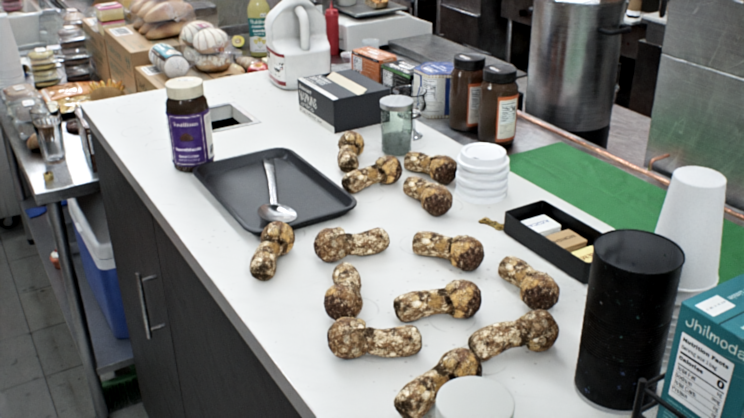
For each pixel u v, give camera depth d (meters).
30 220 3.247
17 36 3.373
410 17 3.079
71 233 3.139
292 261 1.239
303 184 1.487
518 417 0.913
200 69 2.266
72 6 3.905
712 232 0.901
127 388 2.540
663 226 0.928
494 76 1.647
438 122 1.859
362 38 3.005
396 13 3.115
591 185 1.537
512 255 1.247
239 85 2.043
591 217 1.359
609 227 1.326
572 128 1.927
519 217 1.320
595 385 0.912
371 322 1.088
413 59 2.933
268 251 1.193
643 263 0.921
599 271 0.858
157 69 2.321
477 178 1.390
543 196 1.435
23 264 3.367
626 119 2.317
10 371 2.711
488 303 1.126
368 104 1.740
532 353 1.021
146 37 2.464
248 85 2.041
